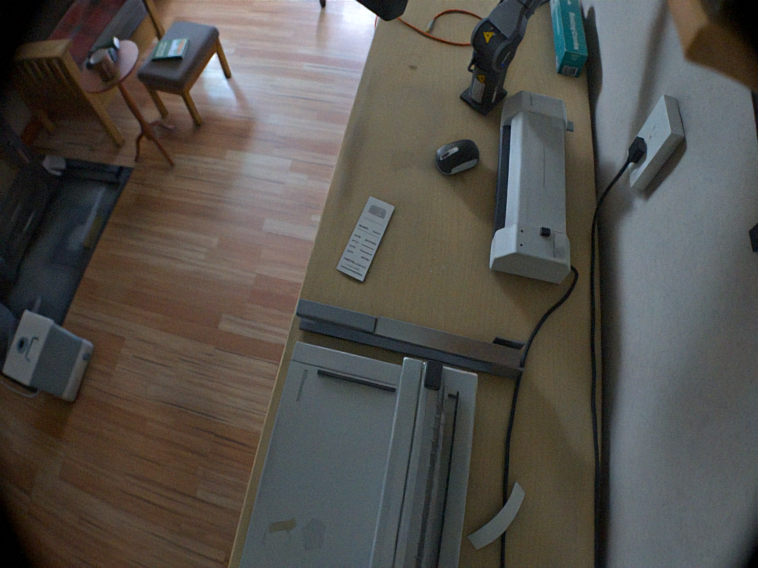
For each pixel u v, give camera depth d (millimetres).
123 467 1424
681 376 459
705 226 449
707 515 364
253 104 2109
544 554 550
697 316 445
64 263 1744
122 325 1640
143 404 1516
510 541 558
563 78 911
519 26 713
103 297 1690
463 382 546
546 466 596
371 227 754
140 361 1582
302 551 512
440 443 486
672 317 497
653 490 472
